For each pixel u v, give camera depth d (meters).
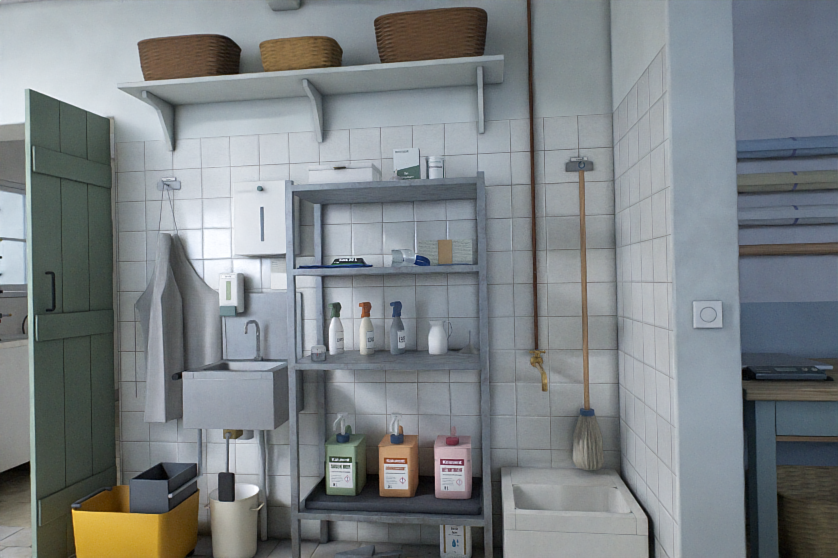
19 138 3.191
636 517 1.983
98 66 2.839
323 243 2.676
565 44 2.526
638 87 2.069
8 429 3.356
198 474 2.540
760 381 1.887
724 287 1.719
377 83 2.529
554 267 2.529
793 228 2.394
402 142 2.626
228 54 2.548
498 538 2.558
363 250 2.649
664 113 1.778
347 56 2.663
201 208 2.760
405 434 2.618
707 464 1.723
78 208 2.619
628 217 2.255
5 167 4.705
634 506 2.079
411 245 2.618
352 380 2.654
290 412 2.258
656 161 1.871
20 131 3.050
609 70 2.500
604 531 1.995
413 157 2.389
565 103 2.525
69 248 2.563
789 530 1.933
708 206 1.726
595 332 2.504
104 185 2.768
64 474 2.508
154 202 2.795
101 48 2.837
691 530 1.729
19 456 3.430
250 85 2.521
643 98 2.007
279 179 2.707
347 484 2.412
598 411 2.500
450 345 2.591
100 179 2.743
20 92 2.898
